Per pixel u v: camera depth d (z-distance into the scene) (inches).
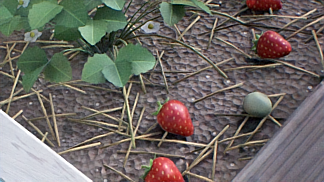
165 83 20.69
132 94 21.25
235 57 21.29
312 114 15.88
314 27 21.58
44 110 21.20
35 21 19.04
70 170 10.18
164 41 22.87
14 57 23.52
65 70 19.35
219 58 21.28
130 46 19.06
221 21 22.61
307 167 14.78
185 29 22.39
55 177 10.12
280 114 18.92
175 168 17.37
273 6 22.16
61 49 24.21
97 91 21.83
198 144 18.56
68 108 21.56
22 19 21.48
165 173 17.12
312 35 20.99
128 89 21.11
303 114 15.95
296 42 21.08
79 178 10.08
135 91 21.30
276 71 20.33
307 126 15.65
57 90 22.32
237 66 20.94
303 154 15.07
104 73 18.81
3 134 10.67
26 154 10.41
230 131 19.18
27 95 22.10
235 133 18.68
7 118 10.87
